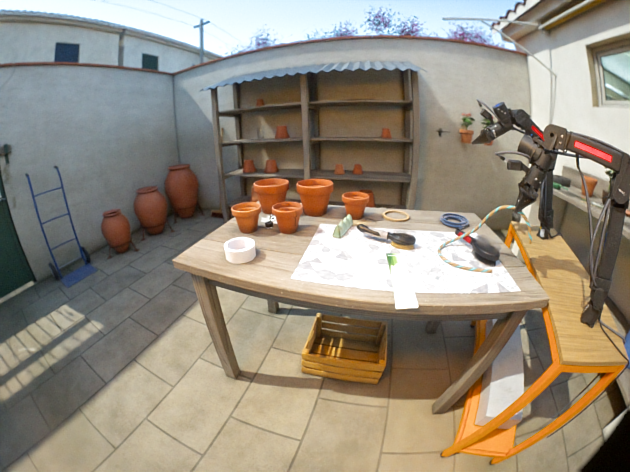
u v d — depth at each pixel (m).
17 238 1.345
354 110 2.475
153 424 0.609
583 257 0.721
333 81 2.460
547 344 0.550
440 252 0.622
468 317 0.450
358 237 0.816
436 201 2.382
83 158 2.076
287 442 0.592
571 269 0.343
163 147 3.288
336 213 1.070
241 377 0.958
